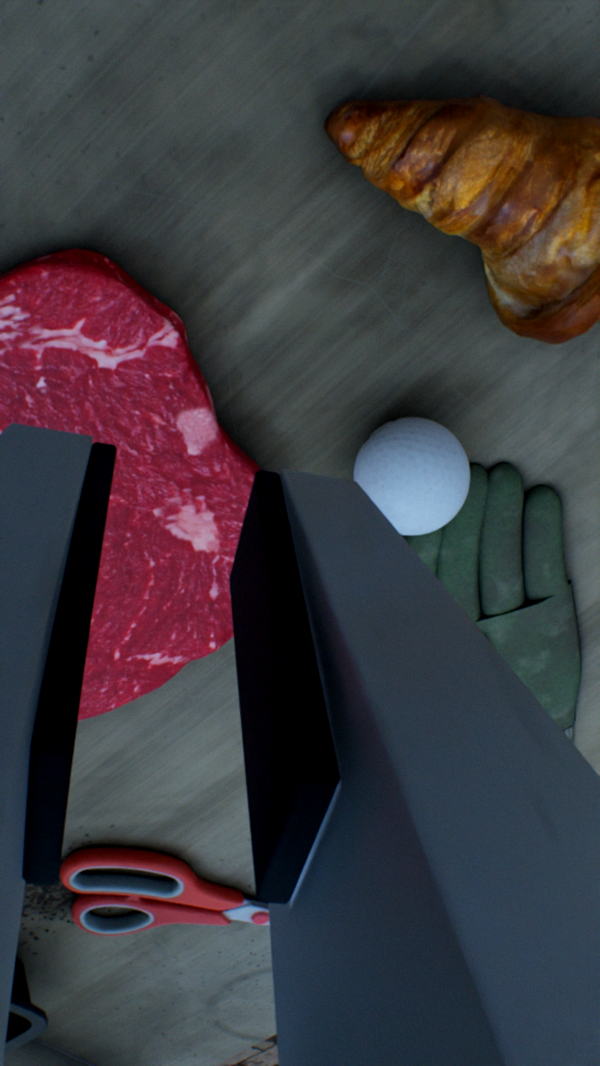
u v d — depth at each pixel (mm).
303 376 304
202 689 376
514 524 337
